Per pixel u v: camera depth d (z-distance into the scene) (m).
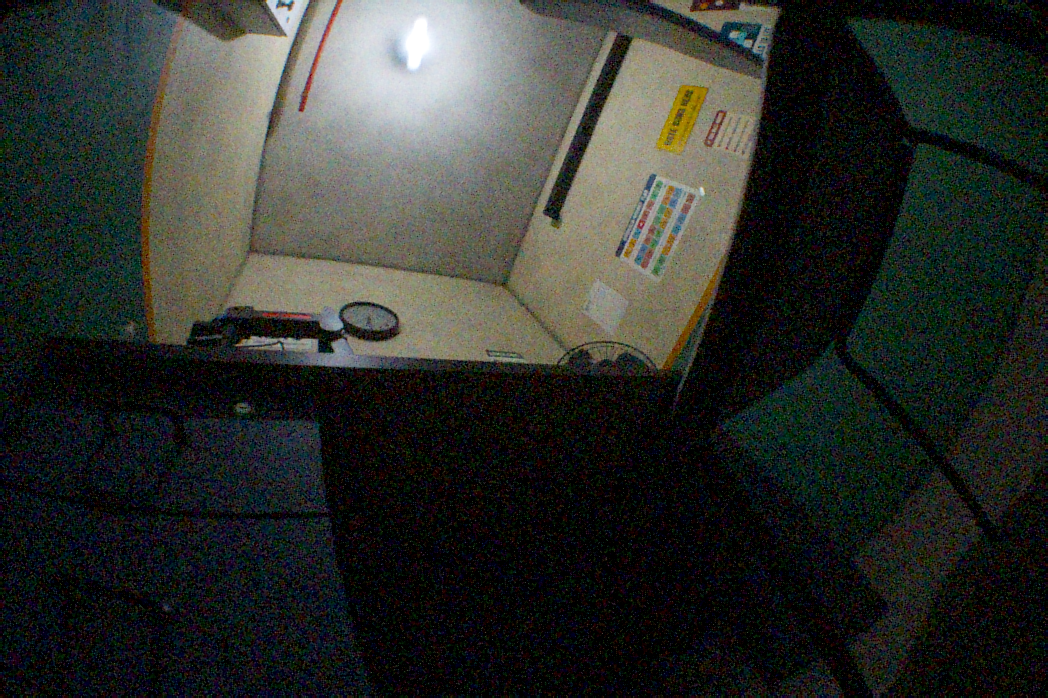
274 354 0.399
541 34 1.846
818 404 1.058
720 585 0.668
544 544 0.984
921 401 0.720
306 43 1.338
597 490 0.999
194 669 0.122
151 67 0.280
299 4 0.661
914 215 0.714
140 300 0.521
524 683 0.609
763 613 0.563
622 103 1.897
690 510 0.771
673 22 0.231
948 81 0.413
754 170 0.167
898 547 0.520
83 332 0.302
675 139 1.599
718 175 1.416
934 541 0.355
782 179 0.163
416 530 0.723
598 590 0.893
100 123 0.214
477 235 2.572
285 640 0.182
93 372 0.249
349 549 0.666
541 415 0.670
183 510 0.218
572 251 2.266
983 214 0.463
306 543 0.260
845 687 0.122
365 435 0.514
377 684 0.508
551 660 0.677
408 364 0.493
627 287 1.885
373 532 0.664
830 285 0.306
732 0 0.137
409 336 1.763
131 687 0.073
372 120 1.802
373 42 1.509
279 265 1.881
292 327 0.780
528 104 2.135
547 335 2.377
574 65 2.064
